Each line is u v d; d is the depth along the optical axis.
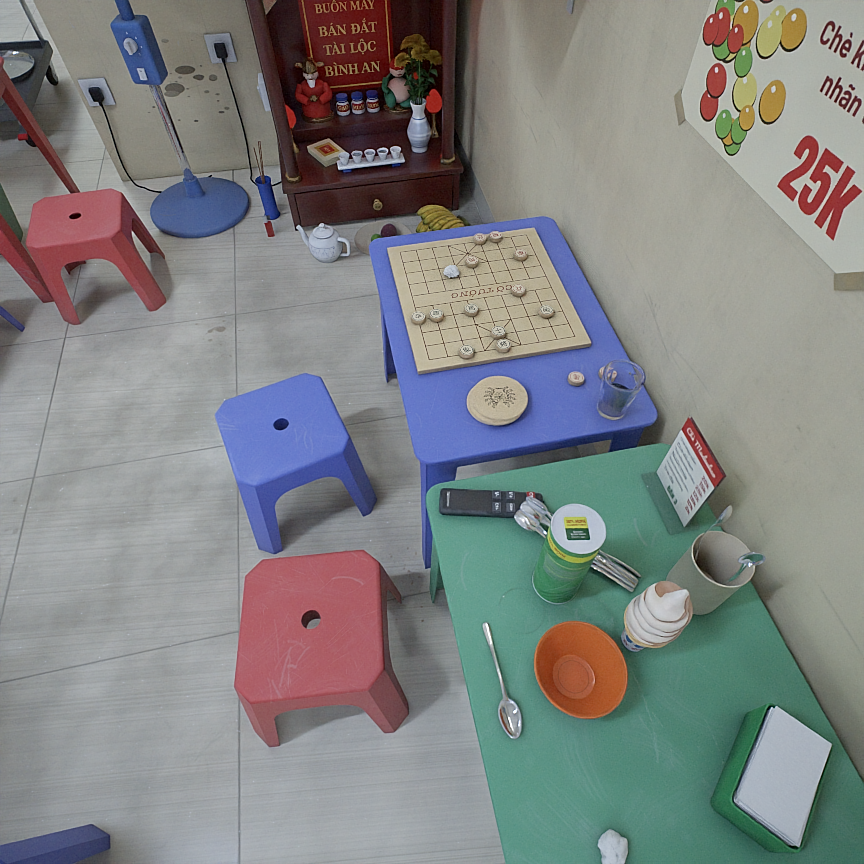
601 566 0.856
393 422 1.596
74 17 1.851
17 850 0.885
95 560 1.370
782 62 0.675
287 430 1.262
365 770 1.119
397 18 2.005
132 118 2.104
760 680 0.776
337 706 1.183
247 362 1.728
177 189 2.163
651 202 0.992
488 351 1.106
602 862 0.659
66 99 2.645
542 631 0.813
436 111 2.059
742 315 0.813
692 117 0.847
